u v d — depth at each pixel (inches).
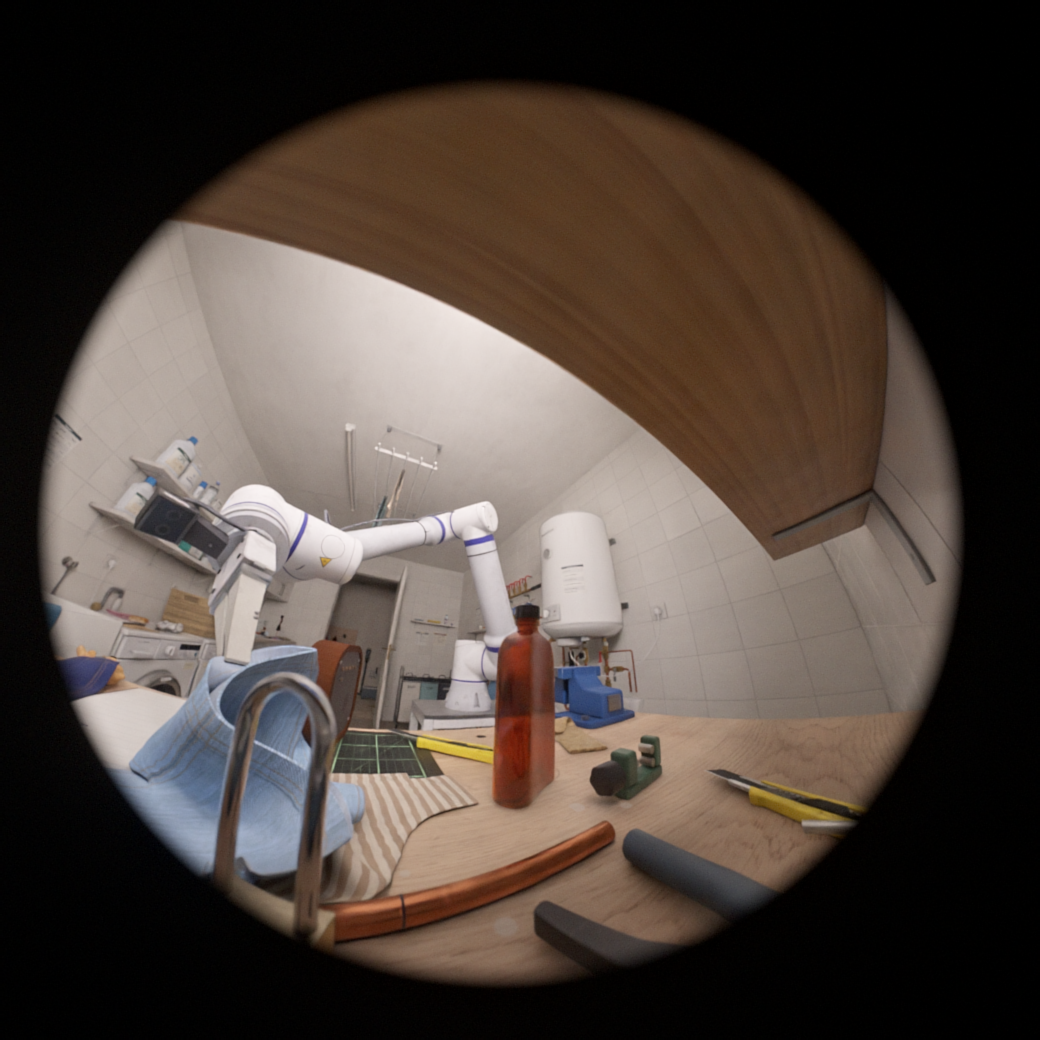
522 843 4.45
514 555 108.02
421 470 79.32
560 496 87.63
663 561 45.54
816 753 5.23
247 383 46.31
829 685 16.80
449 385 52.72
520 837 4.71
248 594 5.85
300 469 77.78
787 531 8.22
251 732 2.23
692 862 2.38
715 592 34.55
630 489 58.62
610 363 3.82
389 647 96.18
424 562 154.91
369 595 198.99
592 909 2.31
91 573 20.90
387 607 202.20
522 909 2.44
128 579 29.40
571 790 7.26
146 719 4.68
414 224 2.09
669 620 40.70
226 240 20.05
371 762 8.27
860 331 1.98
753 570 29.86
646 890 2.52
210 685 3.51
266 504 10.12
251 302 30.62
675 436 5.08
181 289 22.13
